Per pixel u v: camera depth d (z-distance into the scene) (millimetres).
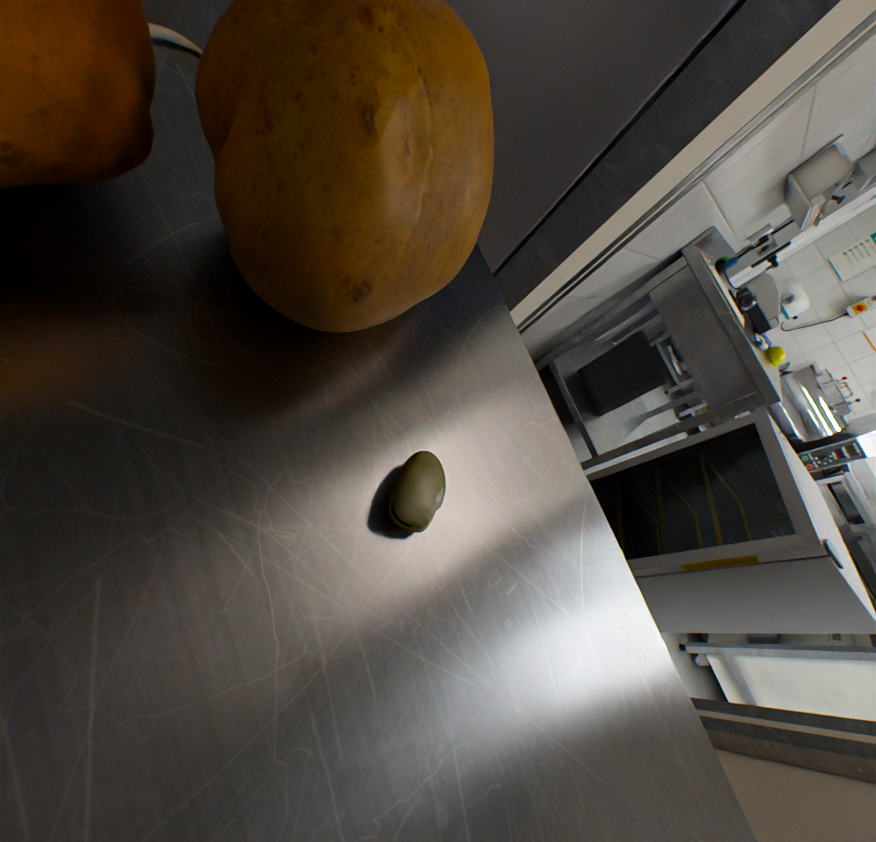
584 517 179
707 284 1241
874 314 2868
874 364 2920
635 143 694
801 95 683
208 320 98
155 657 68
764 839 745
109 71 66
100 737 61
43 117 60
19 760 55
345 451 109
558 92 855
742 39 565
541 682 124
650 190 734
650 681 164
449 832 89
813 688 1591
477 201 100
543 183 925
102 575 68
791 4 523
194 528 79
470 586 120
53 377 74
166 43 124
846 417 2813
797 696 1640
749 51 563
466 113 85
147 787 62
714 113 605
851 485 2694
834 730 813
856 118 952
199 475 83
